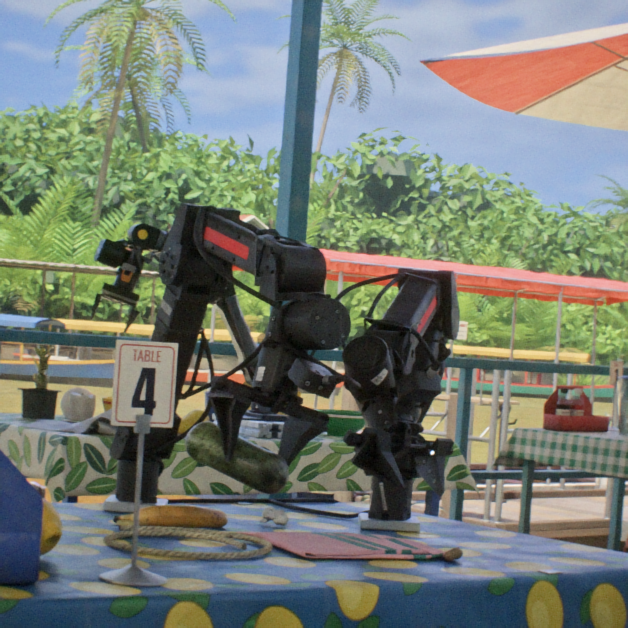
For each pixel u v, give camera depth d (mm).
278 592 1613
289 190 5202
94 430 3707
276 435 4015
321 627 1639
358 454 2010
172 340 2139
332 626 1648
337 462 4019
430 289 2295
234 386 1839
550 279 10971
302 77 5212
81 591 1516
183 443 3749
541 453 5233
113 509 2190
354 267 9826
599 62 5846
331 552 1882
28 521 1518
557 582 1850
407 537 2136
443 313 2359
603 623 1893
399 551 1926
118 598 1501
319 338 1836
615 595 1909
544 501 10260
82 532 1951
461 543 2104
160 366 1620
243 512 2306
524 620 1814
